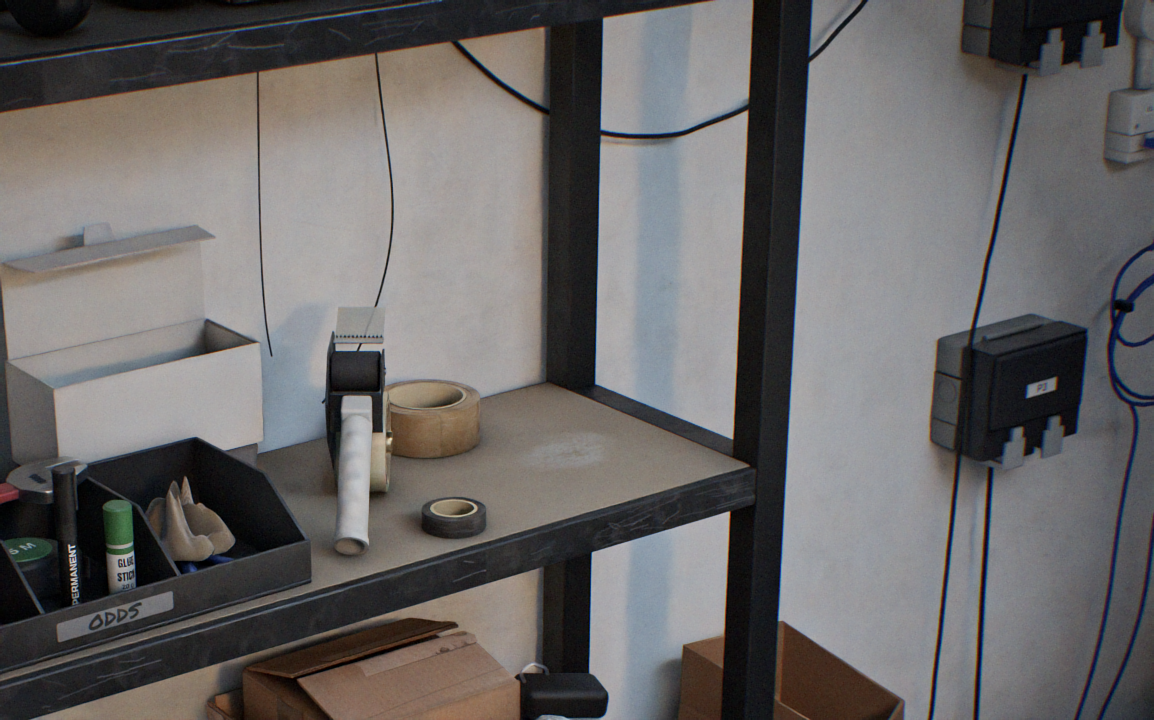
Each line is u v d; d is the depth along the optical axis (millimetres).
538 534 2243
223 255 2380
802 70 2236
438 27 1996
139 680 2043
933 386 3025
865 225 2866
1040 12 2769
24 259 2211
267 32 1907
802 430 2920
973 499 3141
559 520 2264
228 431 2280
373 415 2242
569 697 2659
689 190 2693
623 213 2650
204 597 2078
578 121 2496
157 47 1857
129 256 2275
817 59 2736
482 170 2524
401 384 2490
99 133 2261
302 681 2380
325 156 2409
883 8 2768
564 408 2550
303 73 2364
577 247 2551
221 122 2330
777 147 2250
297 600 2112
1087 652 3388
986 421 2962
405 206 2484
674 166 2669
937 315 2988
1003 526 3194
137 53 1849
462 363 2593
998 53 2808
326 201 2427
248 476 2183
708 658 2879
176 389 2232
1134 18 2983
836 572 3039
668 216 2688
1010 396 2961
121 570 2068
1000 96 2923
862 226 2864
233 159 2351
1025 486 3192
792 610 3016
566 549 2269
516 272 2594
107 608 2024
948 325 3005
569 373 2602
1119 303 3047
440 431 2411
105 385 2188
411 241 2503
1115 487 3301
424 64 2440
